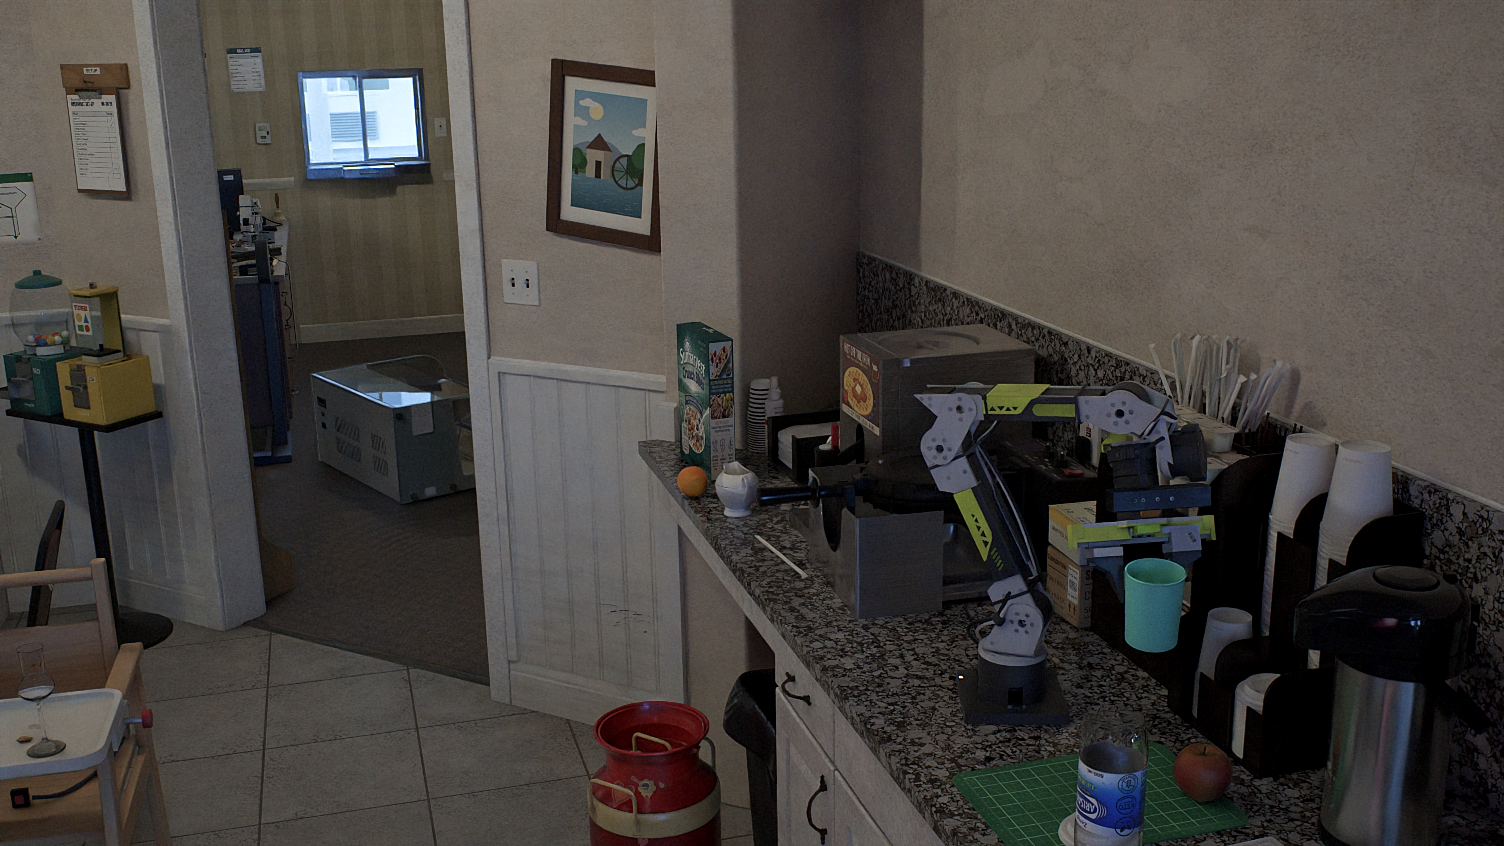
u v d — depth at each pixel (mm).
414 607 4861
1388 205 1869
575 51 3545
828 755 2267
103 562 2729
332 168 8627
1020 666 2013
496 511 4001
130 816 2606
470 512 5818
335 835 3497
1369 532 1801
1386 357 1899
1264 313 2142
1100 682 2130
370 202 8887
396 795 3675
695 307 3295
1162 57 2338
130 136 4374
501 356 3883
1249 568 2005
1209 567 2015
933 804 1810
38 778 2674
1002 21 2865
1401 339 1869
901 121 3408
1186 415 2126
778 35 3251
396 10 8656
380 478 5996
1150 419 1861
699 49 3135
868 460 2725
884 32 3458
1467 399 1767
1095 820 1544
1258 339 2162
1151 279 2431
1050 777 1864
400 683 4302
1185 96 2286
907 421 2653
